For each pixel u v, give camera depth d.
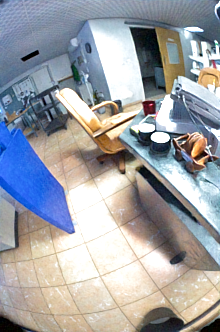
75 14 0.935
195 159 0.362
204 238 0.311
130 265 0.682
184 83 0.425
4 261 0.691
